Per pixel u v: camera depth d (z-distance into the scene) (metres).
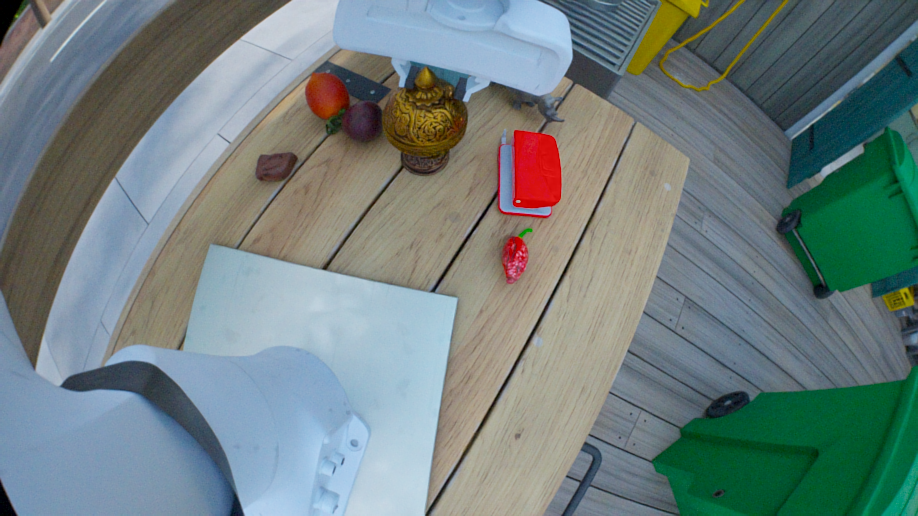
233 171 0.361
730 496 0.548
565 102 0.490
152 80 0.216
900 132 1.638
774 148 1.579
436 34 0.226
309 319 0.326
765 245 1.303
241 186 0.358
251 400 0.159
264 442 0.153
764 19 1.183
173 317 0.293
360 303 0.342
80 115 0.135
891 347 1.460
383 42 0.231
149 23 0.164
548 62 0.249
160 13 0.170
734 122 1.532
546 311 0.391
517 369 0.364
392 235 0.380
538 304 0.389
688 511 0.833
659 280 1.122
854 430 0.403
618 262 0.424
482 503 0.312
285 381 0.225
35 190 0.101
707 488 0.631
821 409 0.562
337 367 0.319
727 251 1.233
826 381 1.182
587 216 0.435
